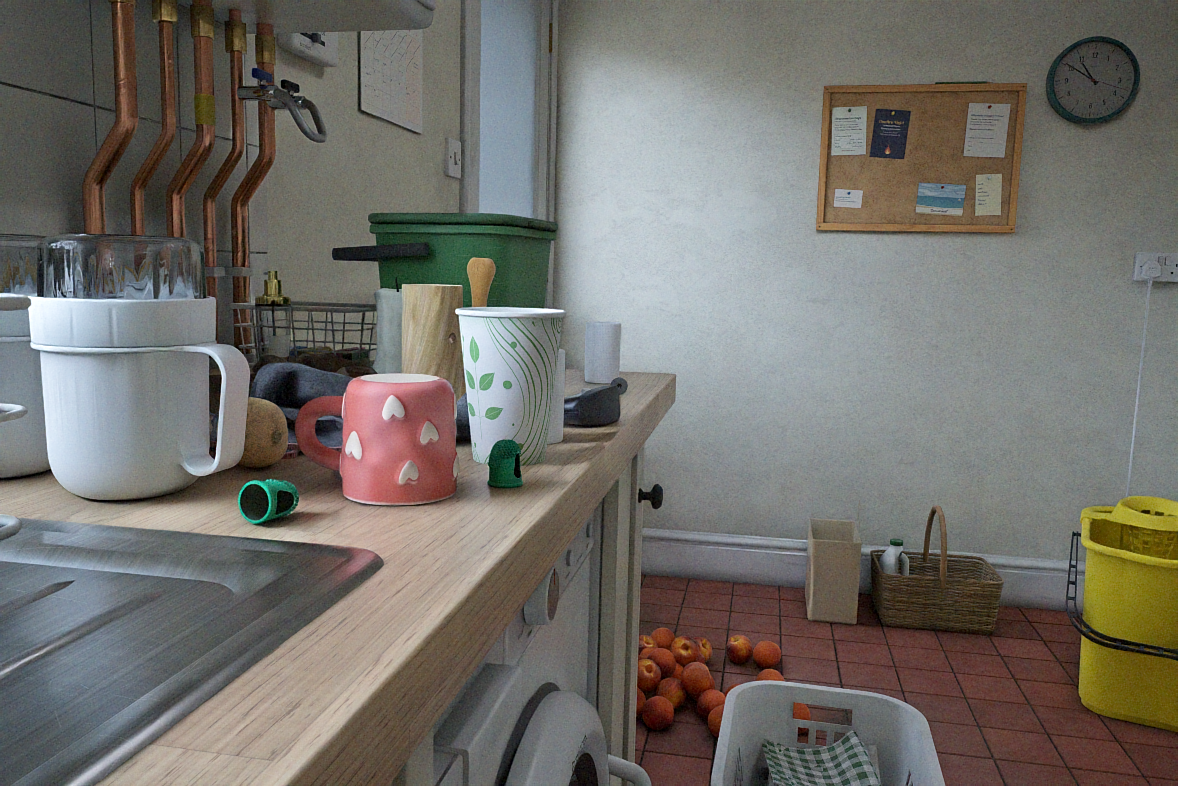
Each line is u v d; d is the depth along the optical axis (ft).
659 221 10.184
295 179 4.814
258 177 4.096
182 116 3.837
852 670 8.191
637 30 9.979
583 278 10.429
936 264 9.678
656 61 9.980
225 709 0.960
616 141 10.169
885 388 9.933
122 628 1.197
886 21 9.483
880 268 9.792
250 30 4.121
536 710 2.681
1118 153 9.215
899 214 9.657
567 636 3.211
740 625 9.177
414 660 1.115
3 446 1.874
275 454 2.052
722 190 10.011
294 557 1.436
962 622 9.204
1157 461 9.494
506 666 2.183
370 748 0.998
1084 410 9.571
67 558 1.442
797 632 9.031
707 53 9.866
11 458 1.890
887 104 9.548
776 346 10.103
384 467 1.771
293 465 2.123
